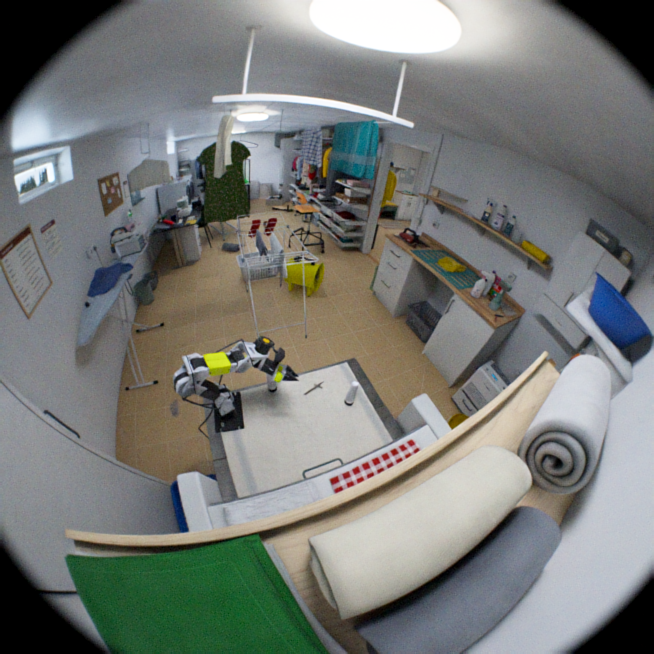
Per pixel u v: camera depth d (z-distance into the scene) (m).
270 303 2.689
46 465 0.209
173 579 0.074
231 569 0.100
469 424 0.239
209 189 1.959
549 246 1.306
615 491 0.084
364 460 0.651
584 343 1.167
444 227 2.317
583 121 0.224
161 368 1.812
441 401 2.011
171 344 2.032
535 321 1.604
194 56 0.303
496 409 0.271
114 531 0.357
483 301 1.714
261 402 0.941
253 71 0.613
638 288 0.481
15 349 0.348
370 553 0.099
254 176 5.980
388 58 0.446
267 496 0.527
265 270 2.952
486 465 0.151
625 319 0.246
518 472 0.136
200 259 3.281
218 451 0.751
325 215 4.464
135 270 2.310
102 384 1.264
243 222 4.609
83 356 1.066
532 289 1.571
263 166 5.855
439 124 1.408
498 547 0.103
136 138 1.662
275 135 5.132
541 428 0.180
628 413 0.169
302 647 0.050
